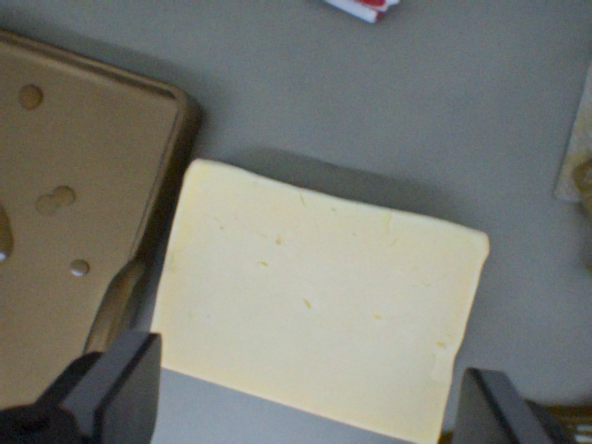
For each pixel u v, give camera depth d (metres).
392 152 0.248
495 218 0.241
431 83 0.246
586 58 0.238
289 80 0.255
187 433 0.258
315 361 0.221
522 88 0.241
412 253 0.216
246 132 0.257
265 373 0.223
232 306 0.226
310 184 0.253
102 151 0.264
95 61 0.245
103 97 0.264
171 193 0.253
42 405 0.096
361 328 0.219
